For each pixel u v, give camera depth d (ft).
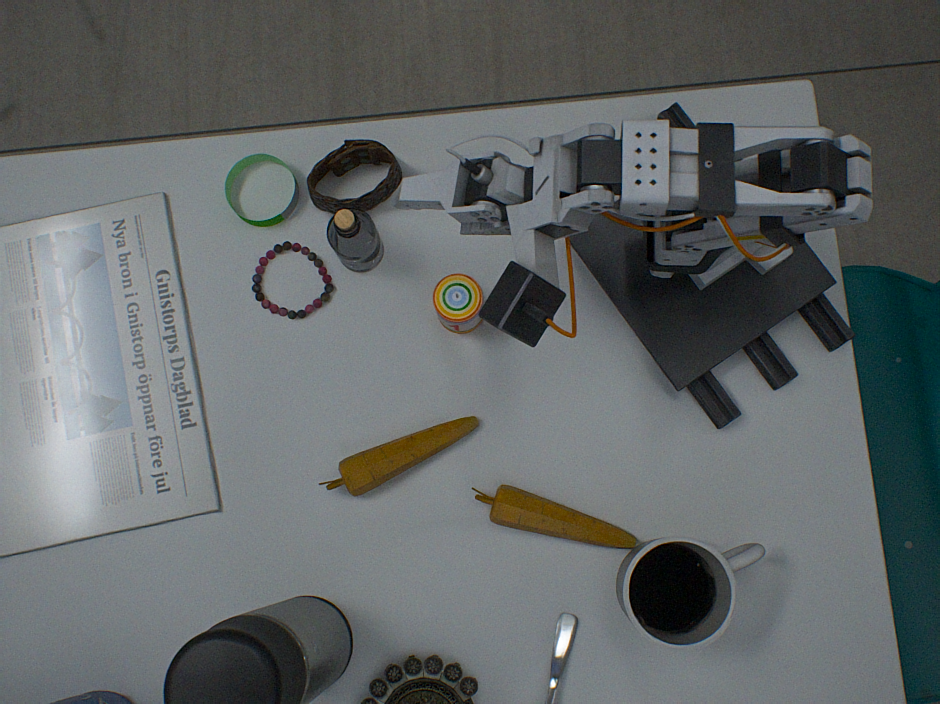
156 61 5.743
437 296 2.842
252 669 2.040
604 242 2.957
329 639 2.558
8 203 3.120
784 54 5.640
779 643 2.854
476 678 2.863
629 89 5.636
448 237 3.062
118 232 3.071
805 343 2.982
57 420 2.988
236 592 2.919
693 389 2.912
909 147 5.538
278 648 2.120
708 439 2.947
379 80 5.687
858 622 2.856
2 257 3.070
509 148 3.100
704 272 2.714
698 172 2.202
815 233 3.031
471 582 2.904
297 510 2.950
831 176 2.175
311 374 3.010
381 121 3.126
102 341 3.021
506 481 2.945
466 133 3.111
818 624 2.859
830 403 2.953
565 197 2.249
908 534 3.783
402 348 3.014
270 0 5.780
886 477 3.827
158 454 2.964
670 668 2.852
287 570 2.925
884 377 3.855
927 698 3.614
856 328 3.869
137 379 3.000
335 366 3.012
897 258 5.446
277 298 3.049
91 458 2.968
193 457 2.960
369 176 3.099
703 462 2.937
